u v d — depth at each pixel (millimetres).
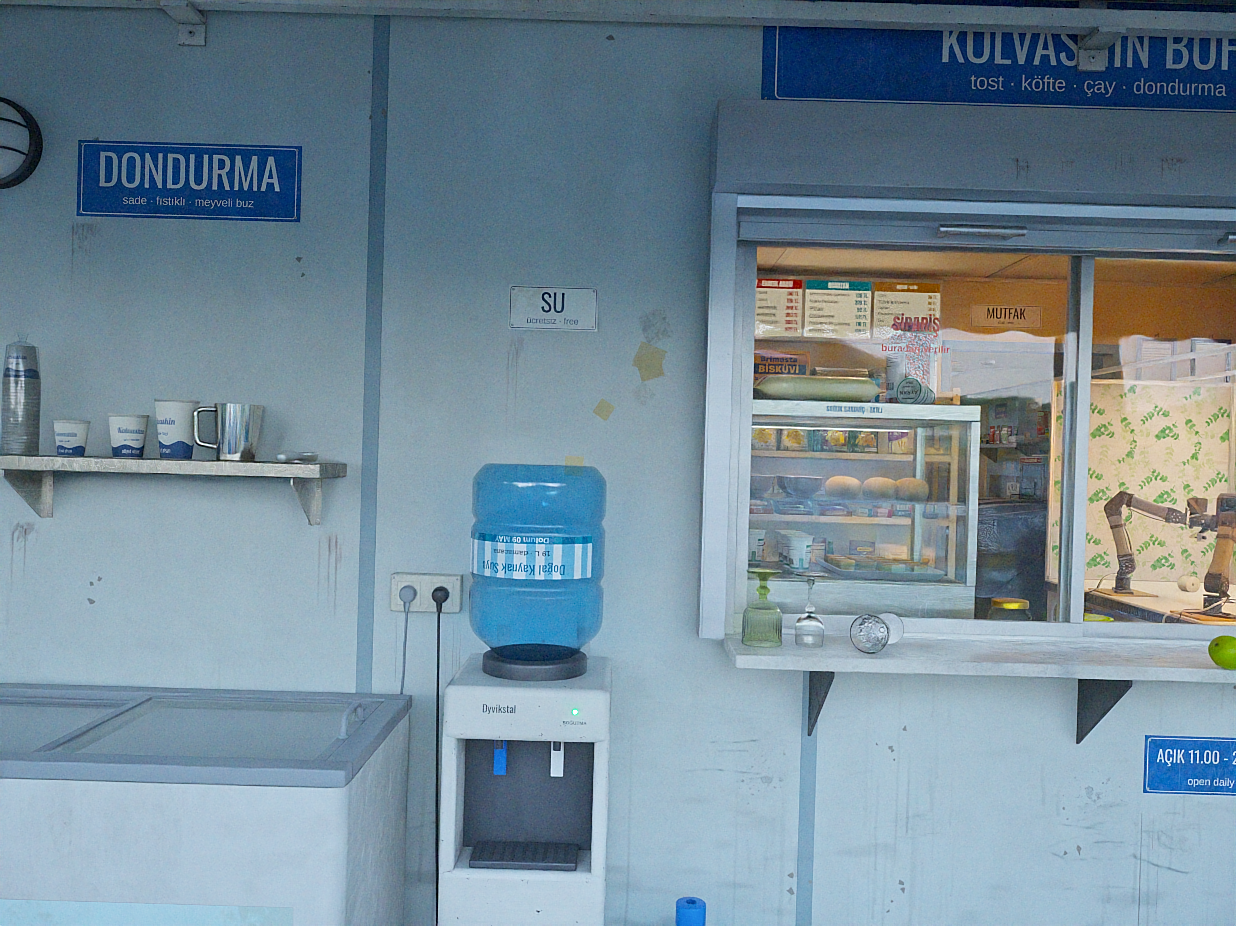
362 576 2210
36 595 2213
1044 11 2112
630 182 2205
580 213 2206
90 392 2210
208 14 2205
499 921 1824
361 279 2208
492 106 2205
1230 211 2130
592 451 2209
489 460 2209
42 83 2206
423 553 2211
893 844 2213
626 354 2207
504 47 2204
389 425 2209
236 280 2208
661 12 2113
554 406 2208
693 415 2208
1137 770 2211
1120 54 2199
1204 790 2208
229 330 2209
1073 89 2199
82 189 2205
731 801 2213
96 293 2209
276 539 2211
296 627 2212
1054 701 2210
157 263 2208
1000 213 2136
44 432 2211
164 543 2212
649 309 2207
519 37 2204
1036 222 2132
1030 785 2211
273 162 2203
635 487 2209
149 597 2213
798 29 2200
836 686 2211
